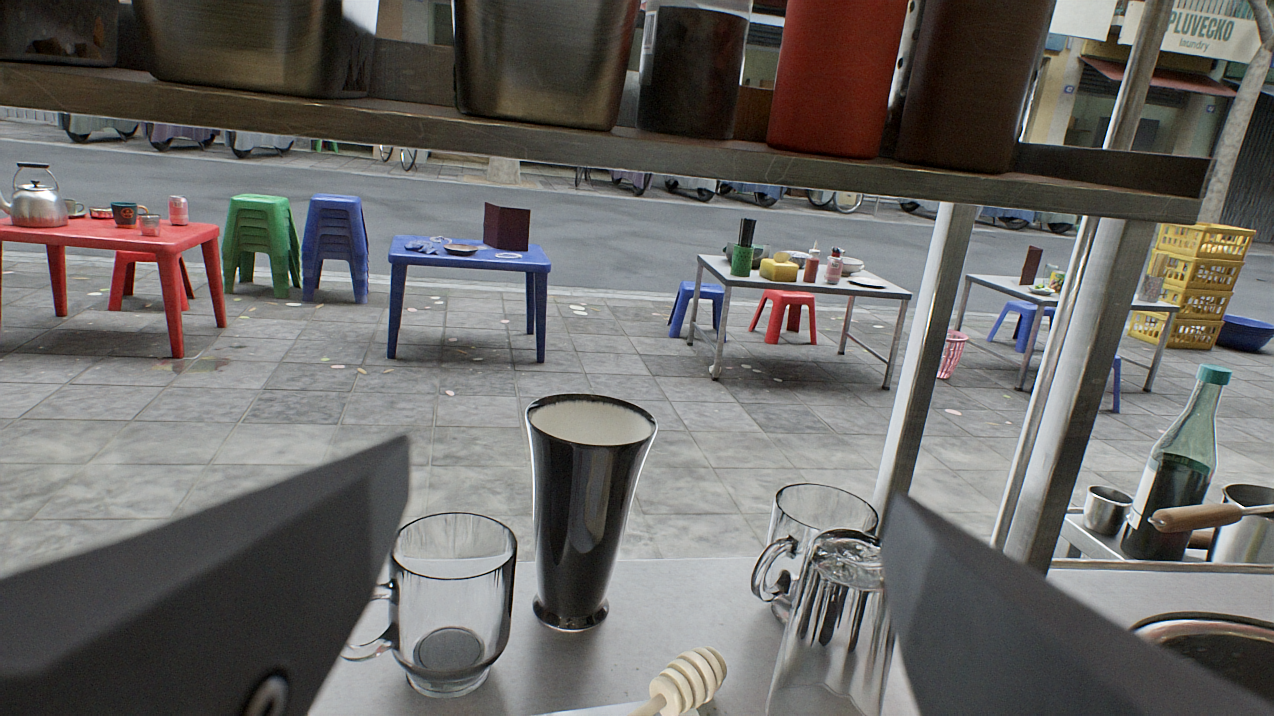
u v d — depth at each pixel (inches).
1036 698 2.81
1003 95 14.94
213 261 126.83
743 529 86.01
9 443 86.11
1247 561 32.77
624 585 23.31
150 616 2.29
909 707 19.69
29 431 89.23
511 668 19.39
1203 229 190.66
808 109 14.74
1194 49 494.42
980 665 3.15
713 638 21.40
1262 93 520.00
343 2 12.68
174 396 102.80
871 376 146.96
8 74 10.73
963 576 3.30
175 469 84.59
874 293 133.33
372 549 3.68
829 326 181.85
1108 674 2.52
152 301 141.11
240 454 89.48
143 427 93.36
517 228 134.44
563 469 19.09
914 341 23.61
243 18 11.79
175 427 94.25
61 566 2.43
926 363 23.44
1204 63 535.85
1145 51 20.31
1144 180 16.73
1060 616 2.89
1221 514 30.78
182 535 2.72
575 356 138.38
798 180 13.61
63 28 13.58
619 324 162.68
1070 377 17.58
